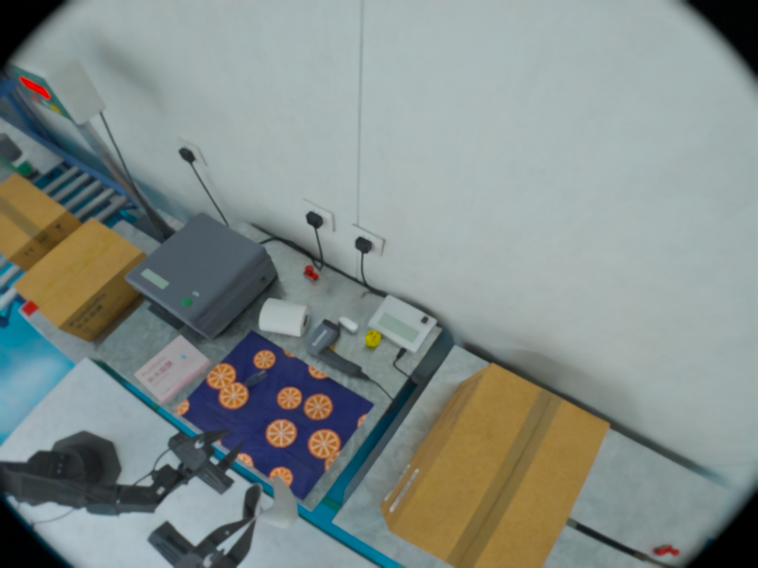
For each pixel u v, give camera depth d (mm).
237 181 1017
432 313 1055
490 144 489
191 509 818
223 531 424
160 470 608
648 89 327
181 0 538
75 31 777
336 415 933
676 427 834
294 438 902
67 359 1673
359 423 926
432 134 527
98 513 545
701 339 559
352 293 1096
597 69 339
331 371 986
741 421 663
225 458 683
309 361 995
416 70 452
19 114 1496
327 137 657
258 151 823
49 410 898
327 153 696
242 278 949
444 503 628
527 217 562
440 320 1066
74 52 874
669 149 363
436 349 1295
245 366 980
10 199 1210
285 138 727
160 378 931
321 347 959
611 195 451
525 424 699
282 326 958
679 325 564
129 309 1173
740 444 729
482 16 354
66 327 996
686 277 483
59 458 745
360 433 916
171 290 881
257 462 871
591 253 550
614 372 790
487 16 352
